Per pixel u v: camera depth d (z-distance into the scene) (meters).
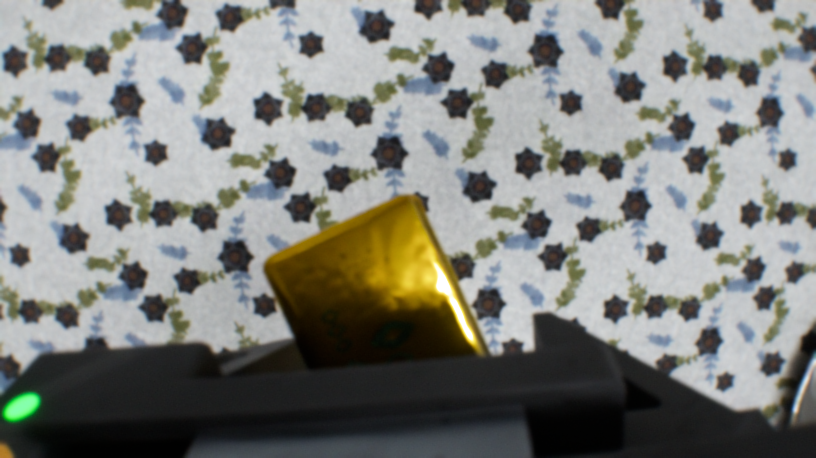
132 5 0.326
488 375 0.063
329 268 0.100
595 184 0.366
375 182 0.355
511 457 0.055
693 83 0.360
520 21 0.346
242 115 0.342
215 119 0.341
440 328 0.101
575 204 0.367
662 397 0.088
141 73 0.333
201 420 0.063
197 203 0.348
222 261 0.355
